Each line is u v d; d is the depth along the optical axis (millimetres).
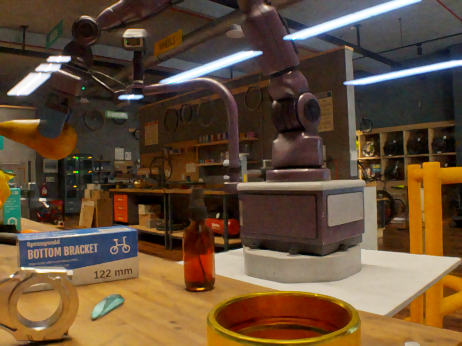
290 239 726
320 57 4406
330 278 684
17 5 6226
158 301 423
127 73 7943
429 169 1790
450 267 742
